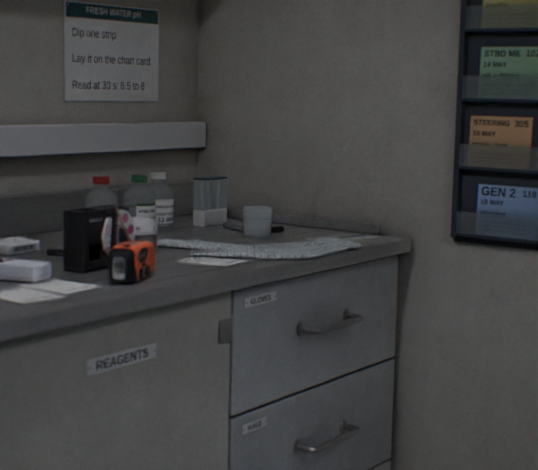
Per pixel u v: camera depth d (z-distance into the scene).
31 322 1.442
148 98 2.462
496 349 2.203
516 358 2.179
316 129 2.412
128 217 1.835
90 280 1.698
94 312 1.535
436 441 2.306
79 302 1.525
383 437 2.308
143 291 1.618
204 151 2.609
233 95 2.541
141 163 2.469
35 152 2.165
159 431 1.713
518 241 2.123
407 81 2.266
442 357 2.278
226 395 1.846
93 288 1.622
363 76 2.328
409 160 2.281
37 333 1.453
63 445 1.546
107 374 1.605
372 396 2.253
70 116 2.279
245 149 2.535
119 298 1.574
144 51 2.436
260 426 1.933
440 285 2.265
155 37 2.461
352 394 2.186
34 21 2.176
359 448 2.230
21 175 2.187
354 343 2.173
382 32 2.290
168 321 1.706
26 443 1.489
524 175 2.124
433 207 2.258
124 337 1.627
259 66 2.488
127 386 1.643
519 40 2.104
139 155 2.461
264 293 1.907
